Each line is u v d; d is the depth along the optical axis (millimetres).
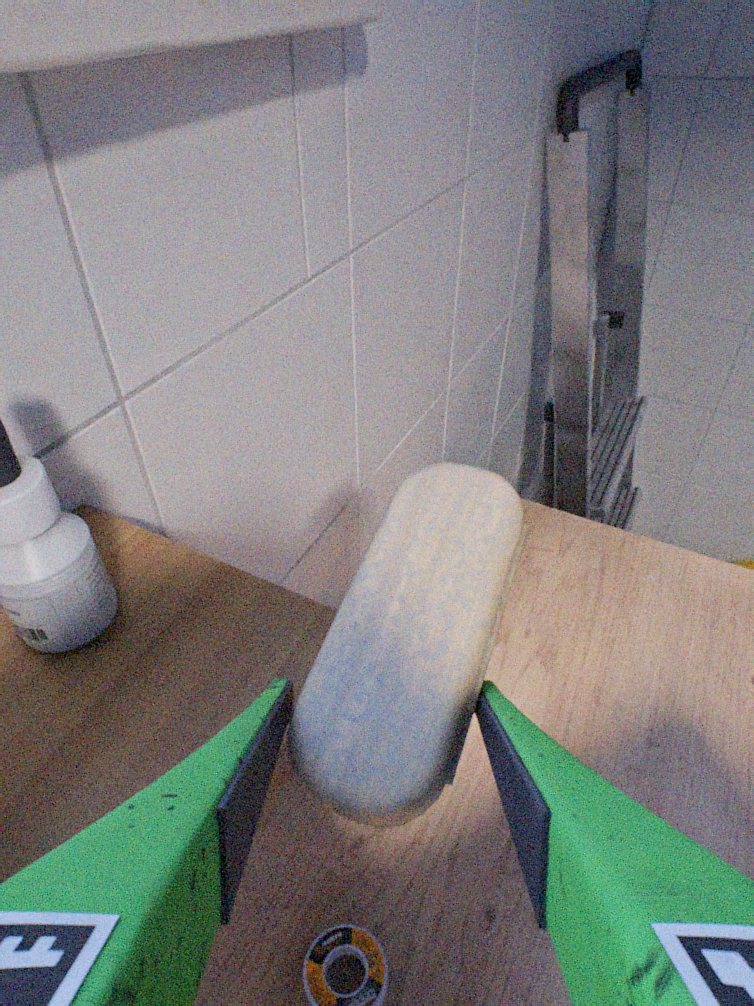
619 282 1129
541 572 623
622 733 493
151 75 232
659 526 1579
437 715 132
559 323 816
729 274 1174
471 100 496
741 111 1022
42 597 190
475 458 875
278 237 333
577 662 543
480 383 776
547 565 630
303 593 500
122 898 64
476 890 411
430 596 149
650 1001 54
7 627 218
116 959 56
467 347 684
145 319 269
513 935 390
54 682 201
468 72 474
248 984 372
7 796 173
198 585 231
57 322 231
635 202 1039
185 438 316
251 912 403
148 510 308
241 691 198
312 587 512
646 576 617
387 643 143
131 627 217
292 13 238
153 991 61
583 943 70
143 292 264
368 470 542
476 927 394
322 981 357
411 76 401
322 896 410
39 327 225
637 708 509
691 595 598
